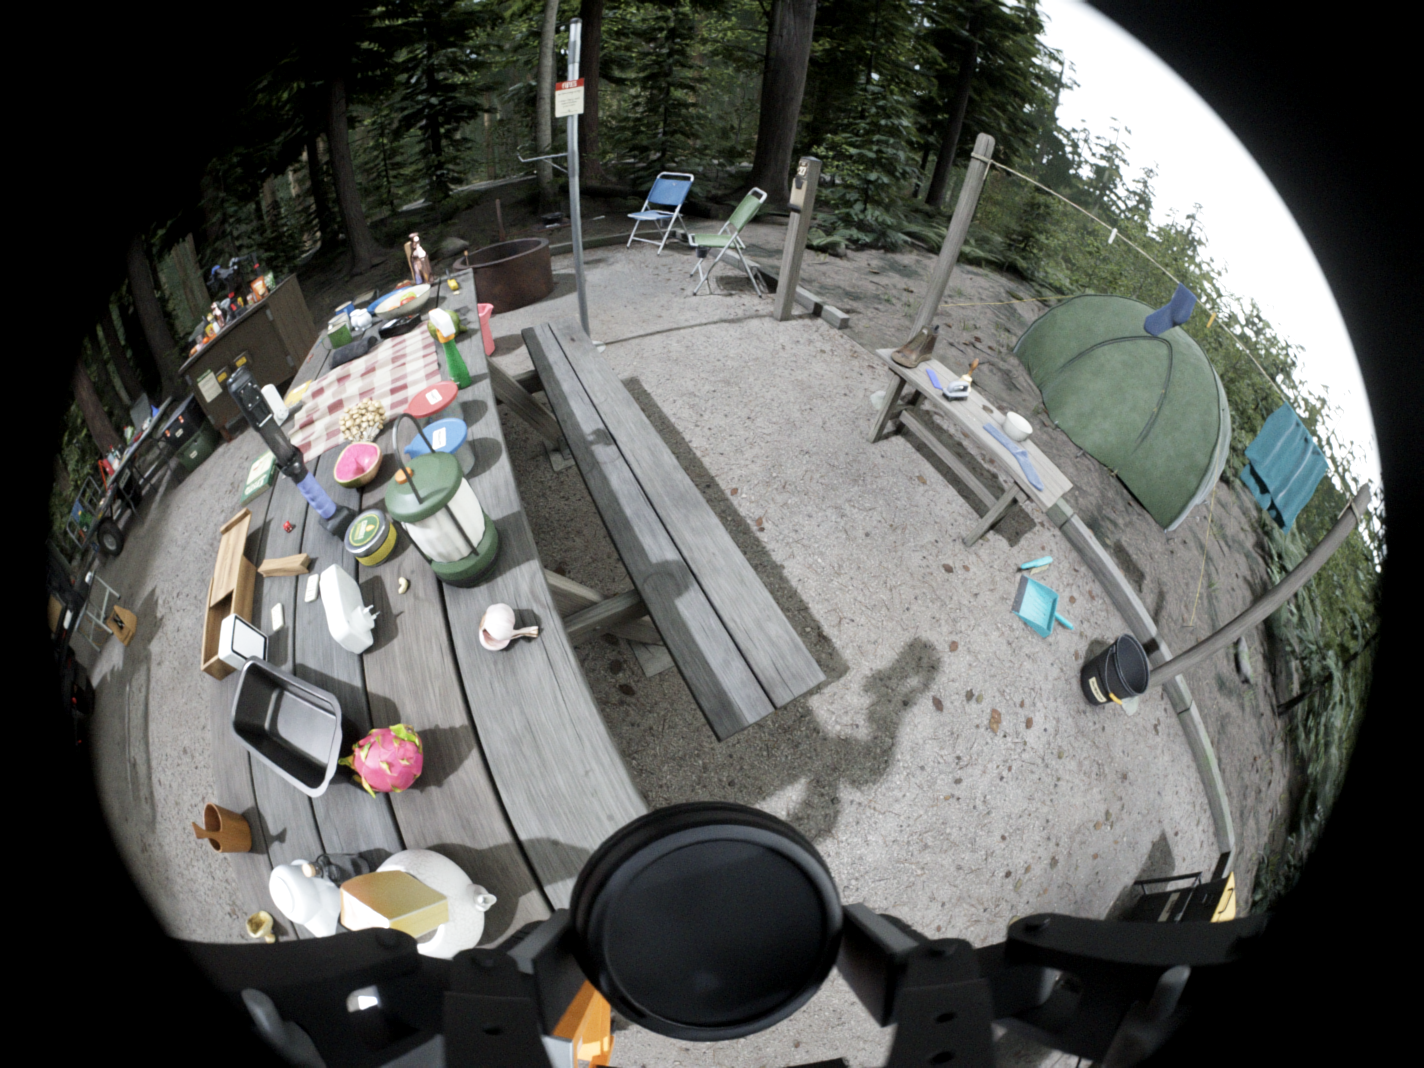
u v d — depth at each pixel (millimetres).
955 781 1039
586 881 68
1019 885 803
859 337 2598
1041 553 1614
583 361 1344
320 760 319
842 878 880
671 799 994
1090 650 1328
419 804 329
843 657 1271
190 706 687
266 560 439
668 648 797
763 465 1721
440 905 203
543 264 2473
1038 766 1053
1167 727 1082
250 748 242
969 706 1188
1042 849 870
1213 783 766
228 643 286
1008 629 1368
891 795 1023
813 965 57
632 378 2029
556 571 1355
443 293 1105
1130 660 1114
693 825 74
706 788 1020
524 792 362
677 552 919
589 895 61
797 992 52
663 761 1053
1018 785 1016
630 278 2954
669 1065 481
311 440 624
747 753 1084
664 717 1125
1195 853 610
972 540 1542
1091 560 1578
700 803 87
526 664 444
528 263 2333
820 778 1052
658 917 61
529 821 345
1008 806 980
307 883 187
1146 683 981
